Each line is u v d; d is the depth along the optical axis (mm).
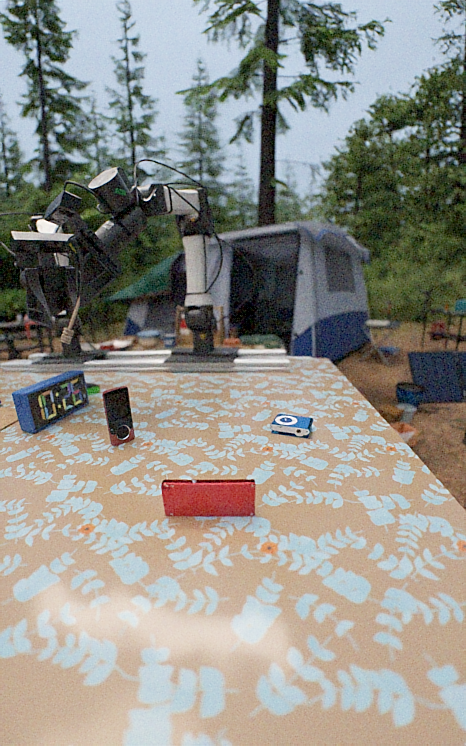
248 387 683
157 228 13811
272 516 281
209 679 145
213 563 229
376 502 287
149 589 205
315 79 6530
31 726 120
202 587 207
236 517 283
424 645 151
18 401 457
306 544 243
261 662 153
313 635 167
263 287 6737
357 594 191
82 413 558
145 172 13207
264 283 6675
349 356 4502
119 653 159
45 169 8843
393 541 235
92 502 306
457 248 10517
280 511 288
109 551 241
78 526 270
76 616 181
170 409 569
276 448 412
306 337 3517
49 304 543
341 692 134
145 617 183
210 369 823
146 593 202
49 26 7645
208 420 514
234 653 159
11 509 289
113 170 449
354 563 218
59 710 128
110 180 431
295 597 194
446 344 4941
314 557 229
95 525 272
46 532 259
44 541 248
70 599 194
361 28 6132
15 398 457
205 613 186
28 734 117
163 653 160
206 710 130
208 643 166
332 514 277
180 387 700
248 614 184
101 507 298
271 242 5263
